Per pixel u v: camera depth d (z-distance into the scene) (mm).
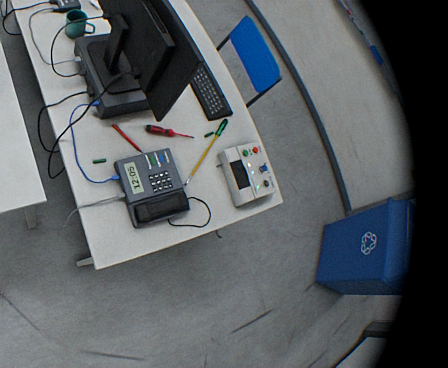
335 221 1653
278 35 2035
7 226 1812
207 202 1057
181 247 1776
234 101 1146
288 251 1752
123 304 1713
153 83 847
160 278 1740
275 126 1947
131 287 1733
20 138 1110
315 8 1501
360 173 1580
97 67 1052
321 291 1679
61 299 1725
